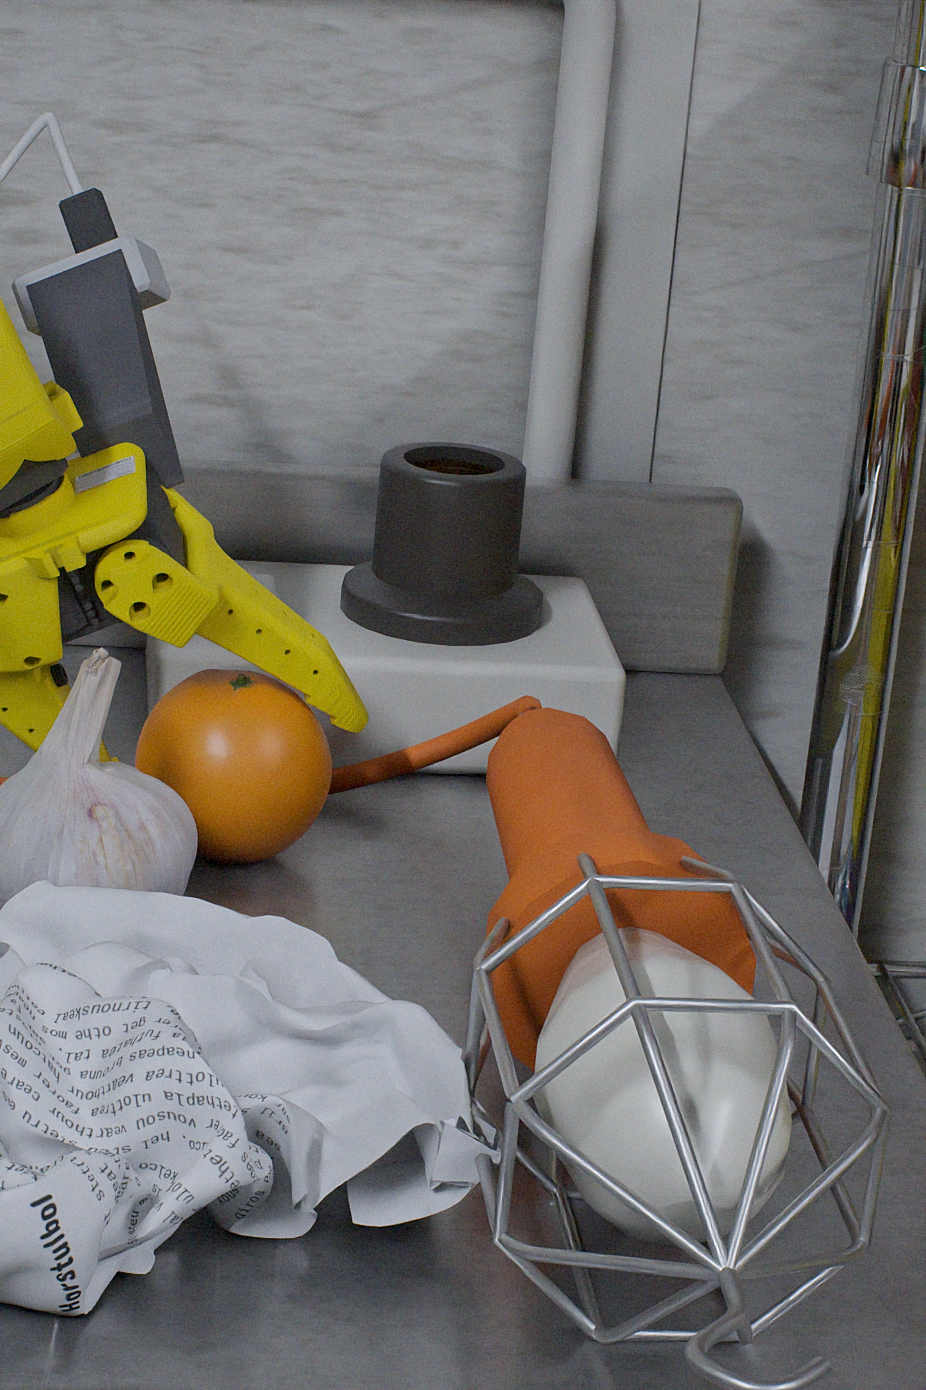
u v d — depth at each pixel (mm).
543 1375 657
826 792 1080
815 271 1059
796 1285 700
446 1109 707
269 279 1041
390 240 1041
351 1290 682
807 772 1087
